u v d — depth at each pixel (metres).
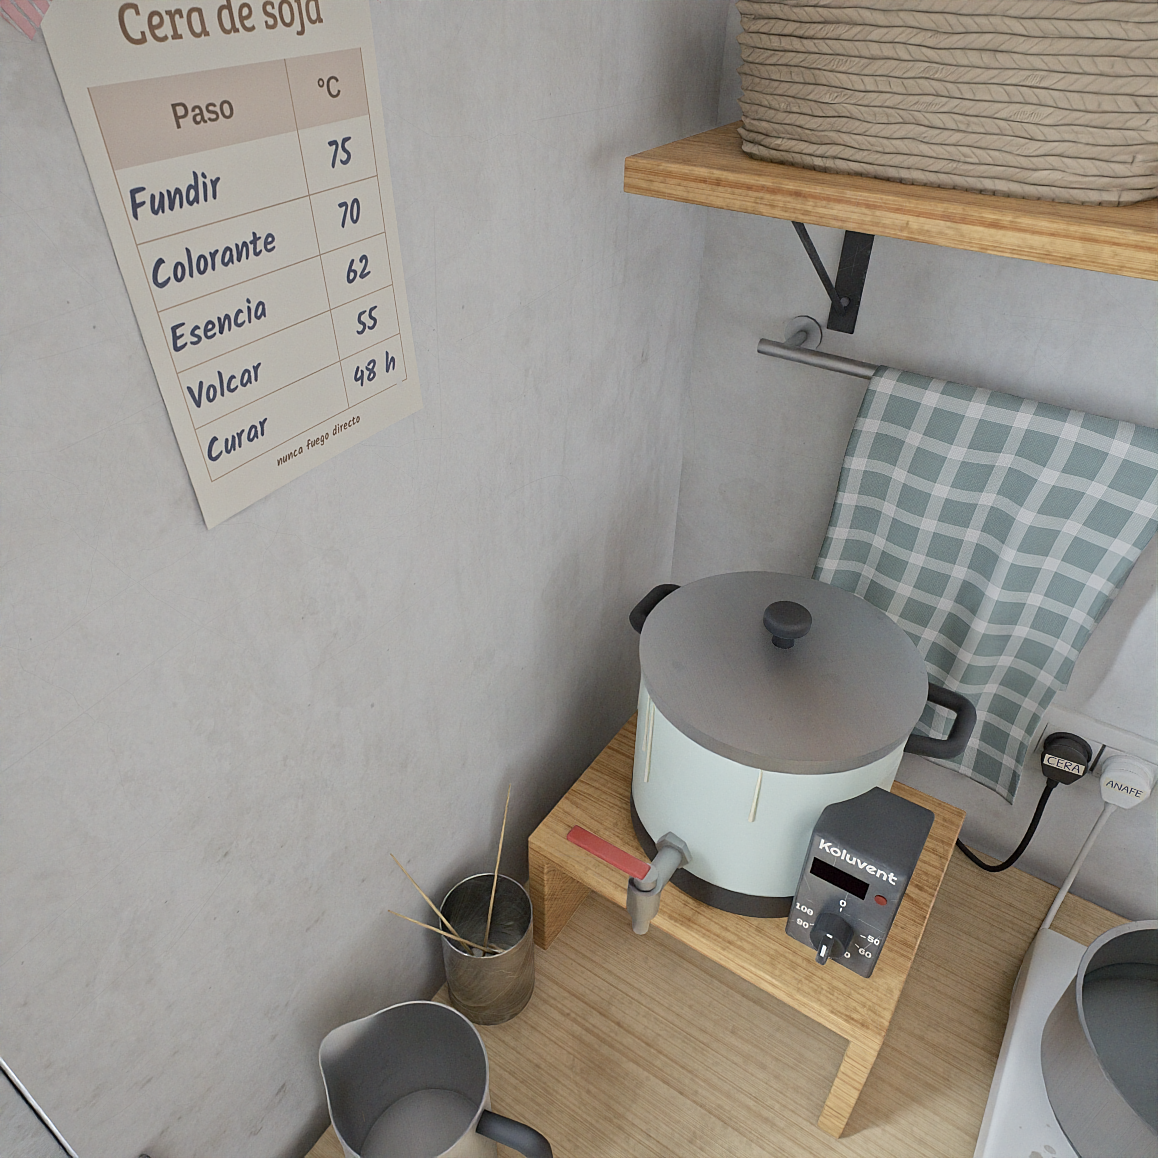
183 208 0.343
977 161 0.451
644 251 0.660
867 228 0.465
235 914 0.521
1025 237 0.427
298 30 0.359
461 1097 0.685
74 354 0.328
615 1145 0.663
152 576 0.390
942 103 0.445
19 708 0.358
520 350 0.568
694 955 0.786
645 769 0.630
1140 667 0.715
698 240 0.730
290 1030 0.616
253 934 0.542
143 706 0.410
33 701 0.362
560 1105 0.684
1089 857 0.833
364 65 0.391
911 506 0.692
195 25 0.323
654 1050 0.719
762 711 0.555
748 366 0.775
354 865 0.612
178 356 0.362
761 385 0.777
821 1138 0.669
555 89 0.509
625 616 0.880
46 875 0.398
